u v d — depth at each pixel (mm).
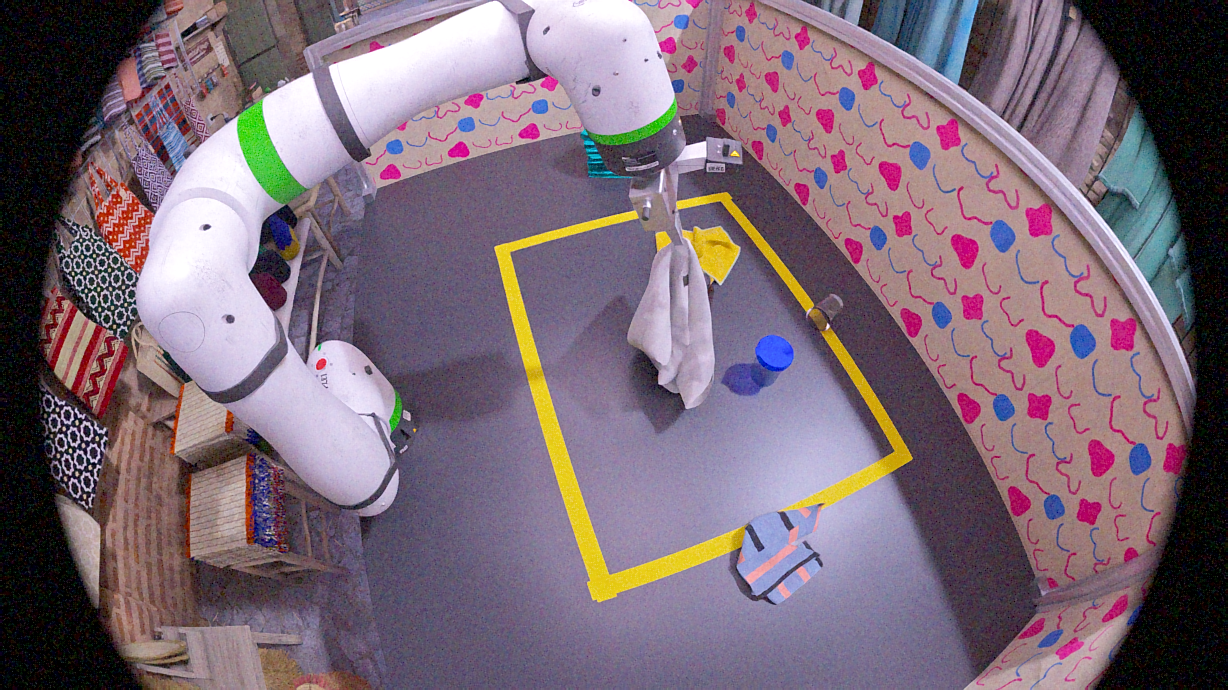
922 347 870
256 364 291
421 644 591
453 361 896
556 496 742
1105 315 386
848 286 997
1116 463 378
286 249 1644
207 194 244
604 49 302
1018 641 485
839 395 836
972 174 590
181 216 218
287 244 1627
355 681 1088
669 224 504
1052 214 447
